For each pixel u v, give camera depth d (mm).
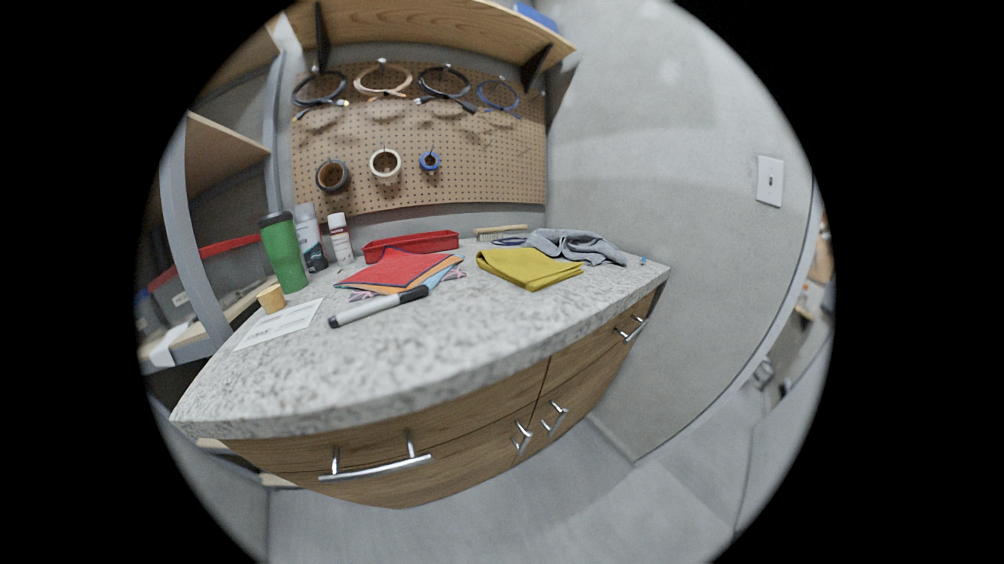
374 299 229
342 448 135
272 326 158
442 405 170
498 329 166
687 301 341
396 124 380
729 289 220
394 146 413
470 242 586
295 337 145
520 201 687
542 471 587
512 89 417
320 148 309
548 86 475
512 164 602
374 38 170
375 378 113
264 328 152
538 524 371
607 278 277
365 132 352
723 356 237
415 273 279
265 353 114
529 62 362
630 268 333
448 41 259
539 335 156
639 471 456
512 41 266
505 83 424
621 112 317
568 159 584
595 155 477
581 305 199
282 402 76
